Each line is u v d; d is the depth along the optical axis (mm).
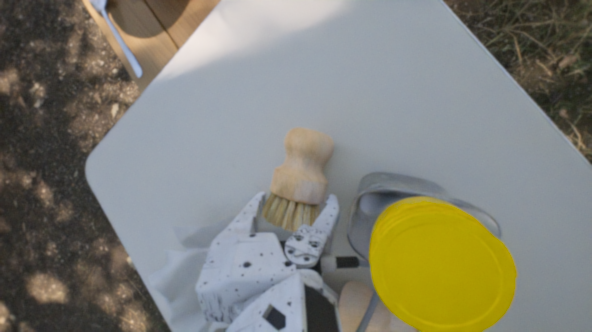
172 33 464
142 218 307
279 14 233
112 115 1261
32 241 1545
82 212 1379
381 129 211
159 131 289
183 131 278
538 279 183
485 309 78
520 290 187
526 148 180
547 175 177
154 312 1259
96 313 1405
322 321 98
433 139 199
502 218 188
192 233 259
